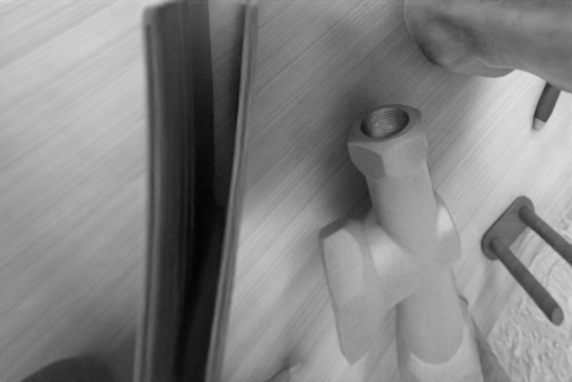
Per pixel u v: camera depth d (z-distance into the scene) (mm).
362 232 162
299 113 178
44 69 141
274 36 170
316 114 181
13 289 145
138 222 156
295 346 185
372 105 193
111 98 148
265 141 172
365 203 195
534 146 241
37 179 143
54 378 130
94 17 144
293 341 185
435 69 208
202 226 131
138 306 159
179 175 91
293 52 174
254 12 81
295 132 177
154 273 77
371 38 190
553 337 238
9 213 142
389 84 197
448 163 215
